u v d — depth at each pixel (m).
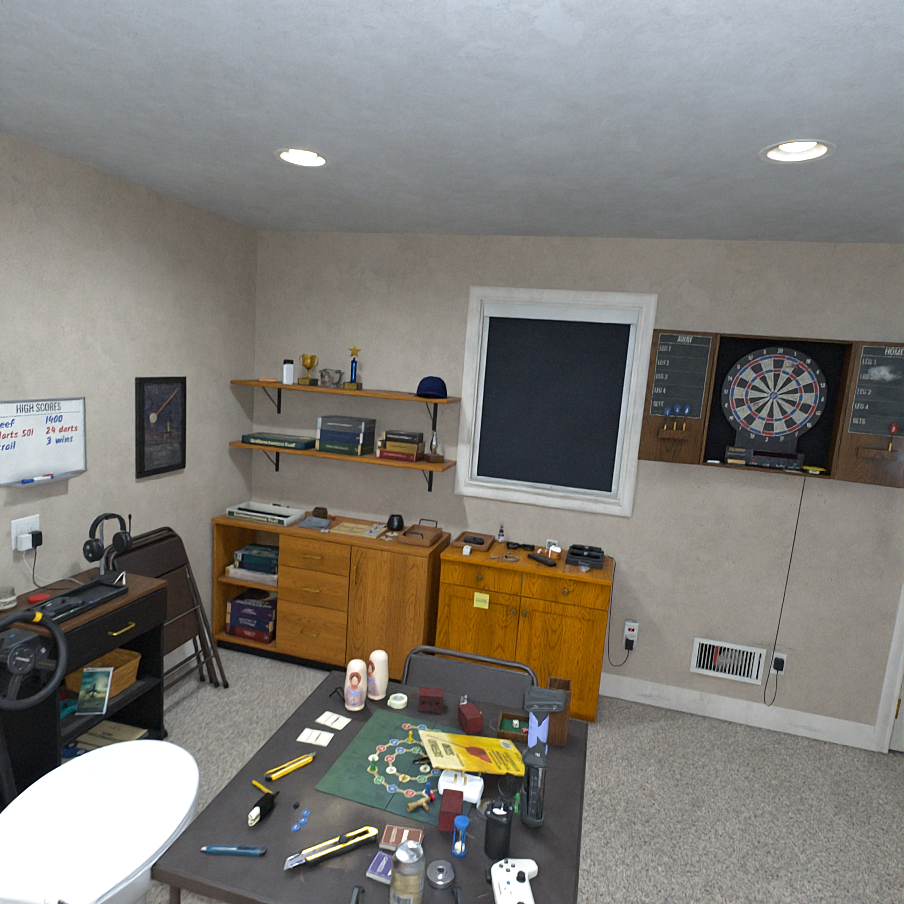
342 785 1.532
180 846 1.315
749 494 3.089
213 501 3.508
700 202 2.362
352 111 1.721
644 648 3.330
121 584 2.549
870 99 1.421
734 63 1.305
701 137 1.721
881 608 2.995
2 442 2.254
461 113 1.678
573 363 3.266
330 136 1.936
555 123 1.699
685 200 2.350
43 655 1.914
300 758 1.607
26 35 1.416
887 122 1.536
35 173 2.270
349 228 3.370
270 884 1.239
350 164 2.212
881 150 1.718
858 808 2.642
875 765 2.954
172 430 3.105
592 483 3.320
